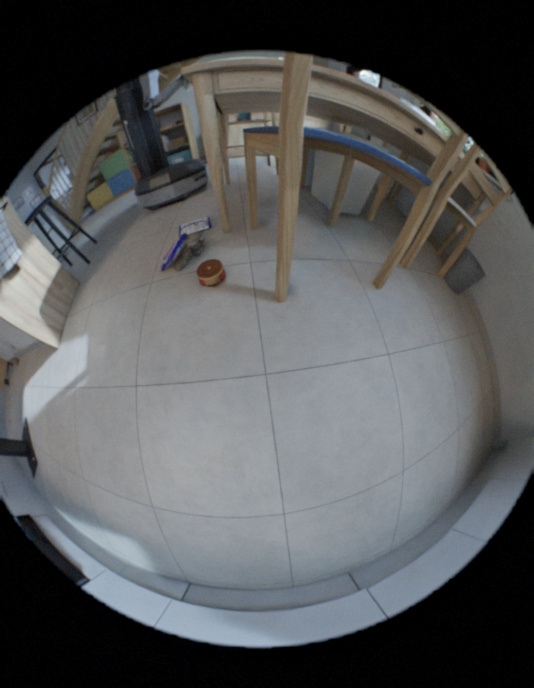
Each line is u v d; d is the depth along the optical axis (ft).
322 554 0.789
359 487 1.069
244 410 1.353
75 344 1.593
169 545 0.813
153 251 2.063
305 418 1.320
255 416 1.336
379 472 1.098
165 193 2.280
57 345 1.547
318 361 1.474
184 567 0.676
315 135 0.356
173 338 1.570
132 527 0.837
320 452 1.218
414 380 1.373
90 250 2.470
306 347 1.518
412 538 0.590
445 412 1.205
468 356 1.414
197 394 1.397
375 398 1.344
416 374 1.392
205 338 1.562
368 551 0.699
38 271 0.899
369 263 1.898
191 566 0.700
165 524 0.931
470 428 1.036
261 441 1.267
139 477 1.107
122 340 1.582
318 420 1.310
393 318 1.615
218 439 1.274
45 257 0.969
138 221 2.568
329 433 1.269
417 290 1.779
